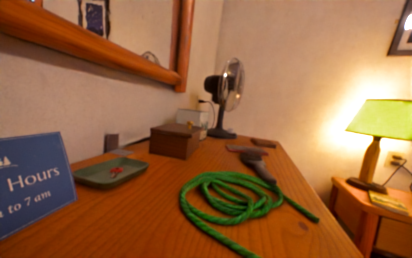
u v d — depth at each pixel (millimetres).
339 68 1370
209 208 311
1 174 228
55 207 271
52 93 392
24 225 240
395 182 1369
